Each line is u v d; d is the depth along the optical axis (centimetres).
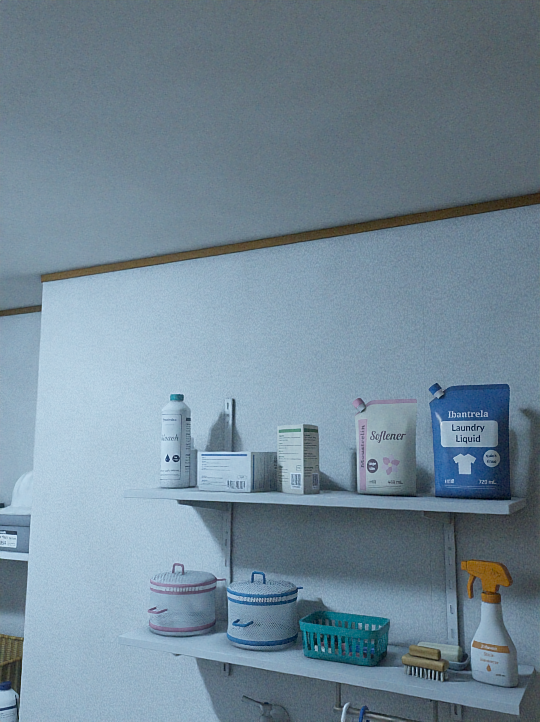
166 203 151.4
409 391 153.6
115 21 88.2
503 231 148.0
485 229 149.9
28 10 86.3
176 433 165.2
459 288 151.1
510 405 143.0
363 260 162.9
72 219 162.3
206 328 182.2
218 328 180.4
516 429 141.9
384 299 159.1
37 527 202.5
